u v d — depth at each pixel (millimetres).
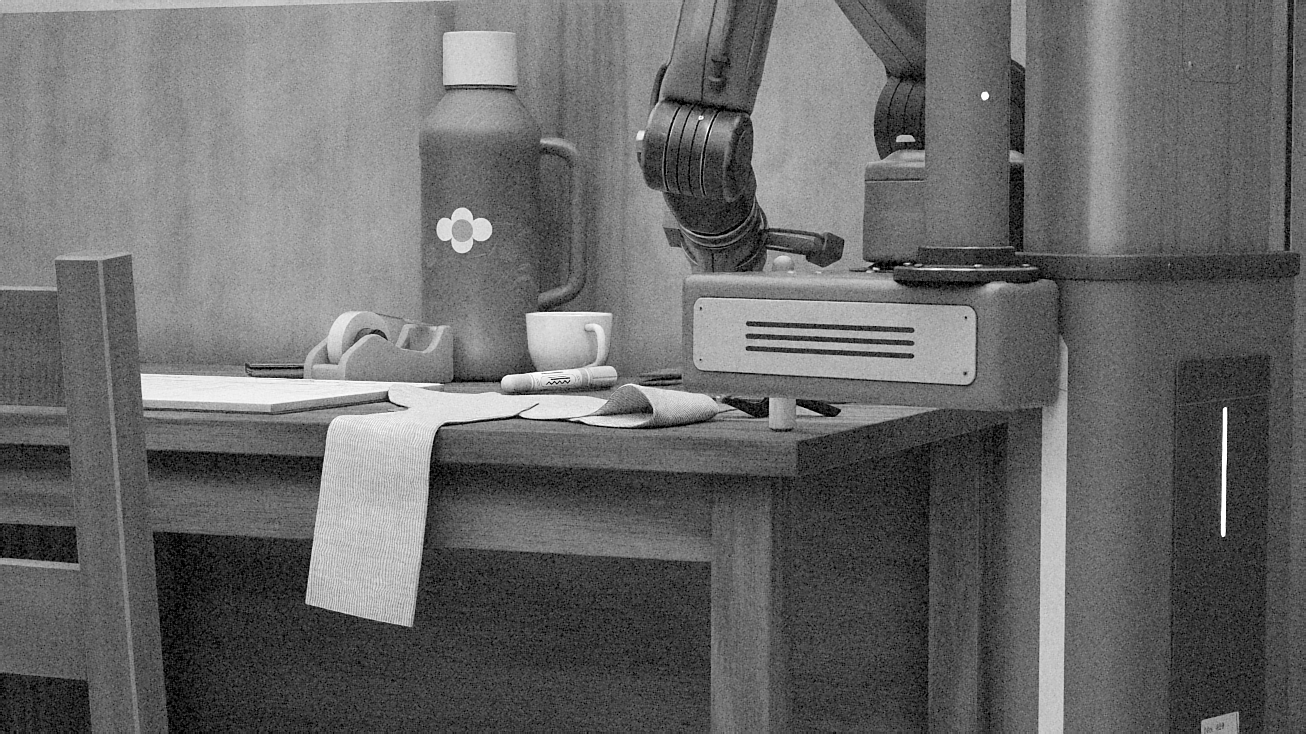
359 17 2928
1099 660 1712
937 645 2647
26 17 3087
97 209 3064
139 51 3033
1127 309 1698
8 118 3103
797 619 2732
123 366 1751
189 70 3011
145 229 3042
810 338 1761
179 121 3019
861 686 2710
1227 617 1783
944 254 1690
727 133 1891
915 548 2682
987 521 2652
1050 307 1704
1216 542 1769
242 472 2270
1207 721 1769
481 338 2723
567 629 2827
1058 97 1727
